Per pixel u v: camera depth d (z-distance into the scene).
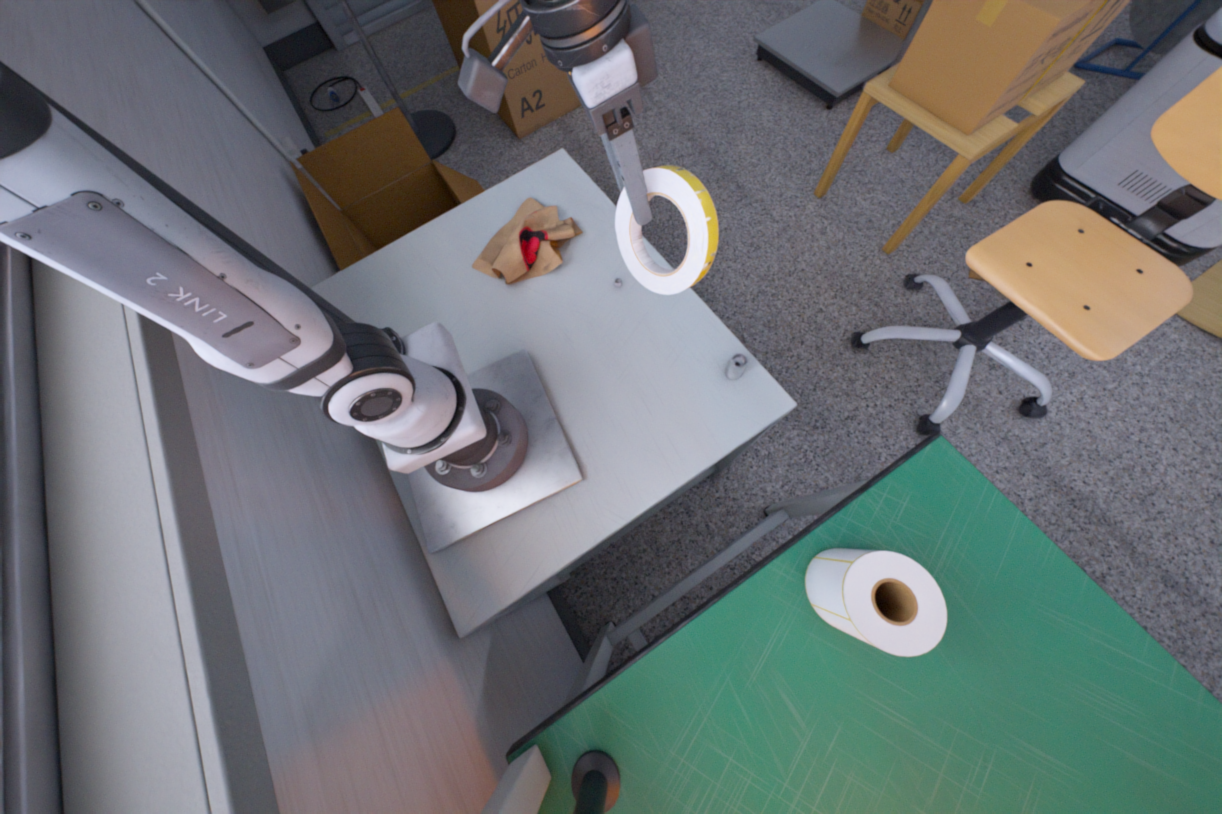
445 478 0.585
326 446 0.601
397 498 0.700
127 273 0.198
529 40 1.698
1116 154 1.319
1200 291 1.380
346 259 1.126
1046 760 0.422
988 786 0.419
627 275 0.754
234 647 0.312
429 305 0.777
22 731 0.270
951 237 1.565
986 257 0.988
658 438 0.637
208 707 0.277
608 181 1.856
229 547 0.371
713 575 1.233
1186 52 1.116
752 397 0.645
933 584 0.397
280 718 0.325
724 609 0.501
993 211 1.587
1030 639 0.459
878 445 1.318
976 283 1.486
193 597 0.306
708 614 0.501
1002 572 0.484
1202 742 0.414
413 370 0.430
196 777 0.263
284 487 0.476
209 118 0.947
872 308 1.493
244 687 0.302
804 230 1.648
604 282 0.754
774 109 1.910
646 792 0.446
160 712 0.279
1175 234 1.307
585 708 0.479
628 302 0.733
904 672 0.460
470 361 0.723
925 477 0.531
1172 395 1.280
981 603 0.476
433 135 2.045
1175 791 0.404
